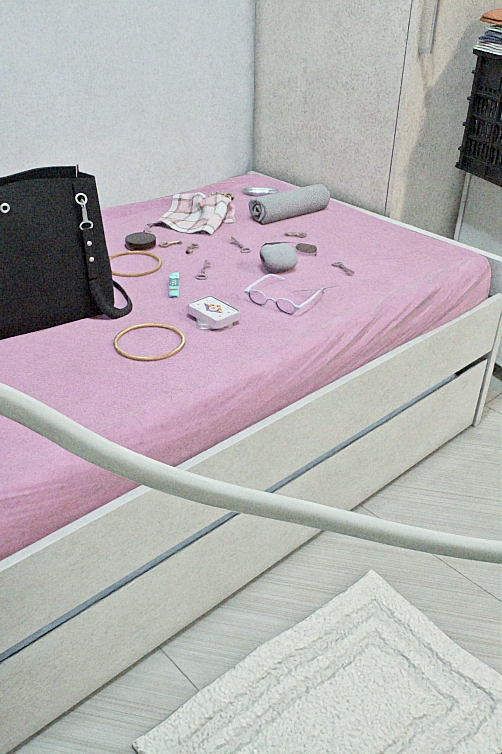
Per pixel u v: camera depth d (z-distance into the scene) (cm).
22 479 101.0
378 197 197.7
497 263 173.3
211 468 122.3
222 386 122.0
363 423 152.9
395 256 171.0
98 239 135.7
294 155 215.8
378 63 182.0
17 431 110.9
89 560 110.7
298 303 149.3
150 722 123.4
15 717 114.7
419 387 164.1
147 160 203.0
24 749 119.0
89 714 124.4
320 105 201.2
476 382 185.7
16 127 173.1
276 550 150.5
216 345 134.1
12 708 113.2
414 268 165.3
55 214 129.8
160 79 194.7
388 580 150.9
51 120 178.4
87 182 131.0
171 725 121.4
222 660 134.1
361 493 166.9
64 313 138.5
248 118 222.1
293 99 207.9
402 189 195.9
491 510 169.4
